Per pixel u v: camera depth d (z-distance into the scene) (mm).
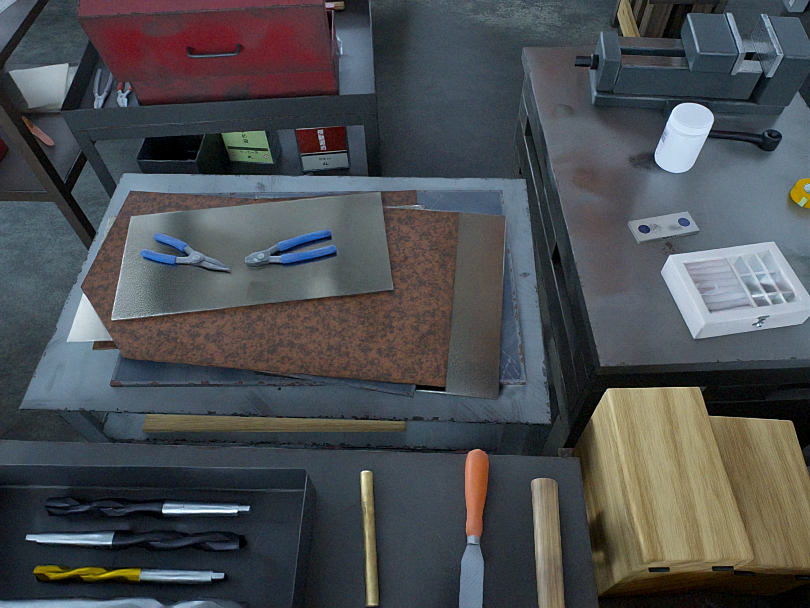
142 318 976
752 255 1118
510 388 930
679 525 735
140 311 980
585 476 956
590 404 1171
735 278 1084
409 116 2692
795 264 1135
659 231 1177
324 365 920
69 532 728
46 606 674
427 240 1059
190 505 741
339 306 982
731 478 835
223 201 1122
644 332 1057
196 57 1517
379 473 784
